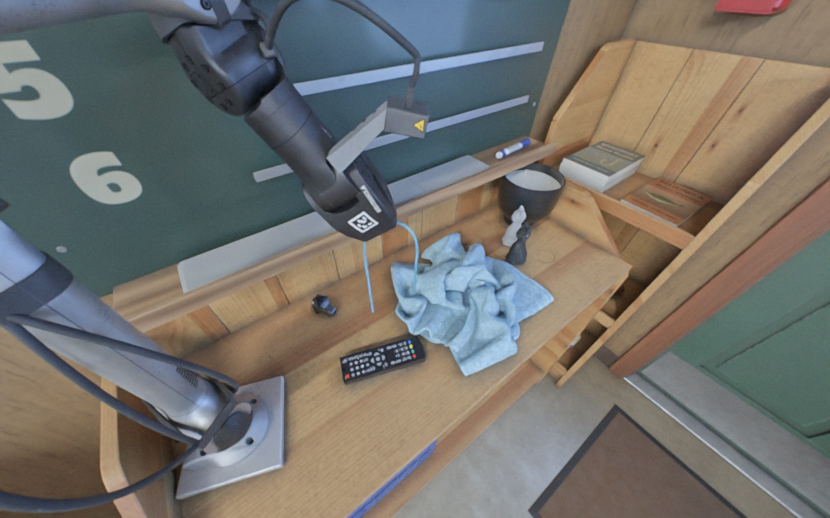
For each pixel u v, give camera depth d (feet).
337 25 1.299
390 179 2.012
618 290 3.279
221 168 1.360
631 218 2.502
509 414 4.001
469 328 1.877
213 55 0.805
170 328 1.703
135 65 1.015
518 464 3.599
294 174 1.585
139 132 1.122
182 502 1.363
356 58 1.426
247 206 1.536
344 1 0.686
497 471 3.548
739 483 3.471
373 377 1.766
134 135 1.119
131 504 1.132
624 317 2.939
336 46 1.345
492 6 1.696
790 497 3.369
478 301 1.985
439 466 3.256
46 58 0.899
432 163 2.163
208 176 1.348
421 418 1.619
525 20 1.896
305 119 1.004
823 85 1.980
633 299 3.348
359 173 1.128
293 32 1.221
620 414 3.983
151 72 1.048
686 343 3.651
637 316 3.766
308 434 1.562
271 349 1.909
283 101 0.947
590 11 2.290
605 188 2.755
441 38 1.626
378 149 1.810
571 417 3.976
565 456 3.659
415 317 1.927
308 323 2.049
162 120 1.141
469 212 2.890
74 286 0.733
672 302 3.359
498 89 2.117
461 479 3.492
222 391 1.272
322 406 1.662
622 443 3.739
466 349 1.874
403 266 2.358
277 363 1.842
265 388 1.688
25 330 0.650
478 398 1.695
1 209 0.547
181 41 0.792
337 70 1.407
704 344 3.492
